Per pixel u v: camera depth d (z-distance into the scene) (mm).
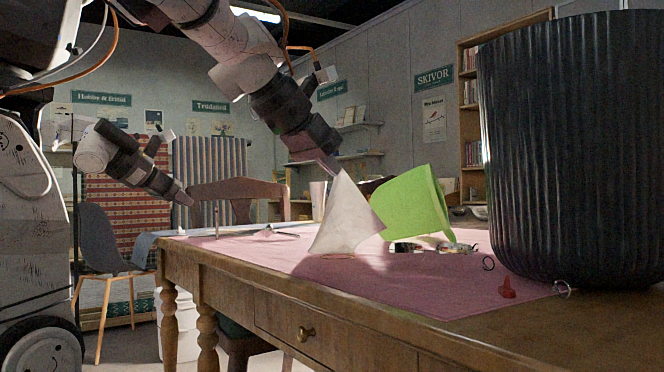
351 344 617
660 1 2393
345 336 629
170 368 1537
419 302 499
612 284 514
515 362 340
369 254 880
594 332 387
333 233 942
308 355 717
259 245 1076
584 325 407
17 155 691
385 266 738
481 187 3670
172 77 6268
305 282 631
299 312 740
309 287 603
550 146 519
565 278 529
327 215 905
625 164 491
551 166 520
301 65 6342
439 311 461
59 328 730
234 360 1327
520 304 485
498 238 595
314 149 812
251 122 6876
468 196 3583
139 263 1400
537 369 325
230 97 756
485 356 362
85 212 2624
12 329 696
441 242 1043
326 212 891
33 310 732
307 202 5313
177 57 6313
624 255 494
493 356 356
